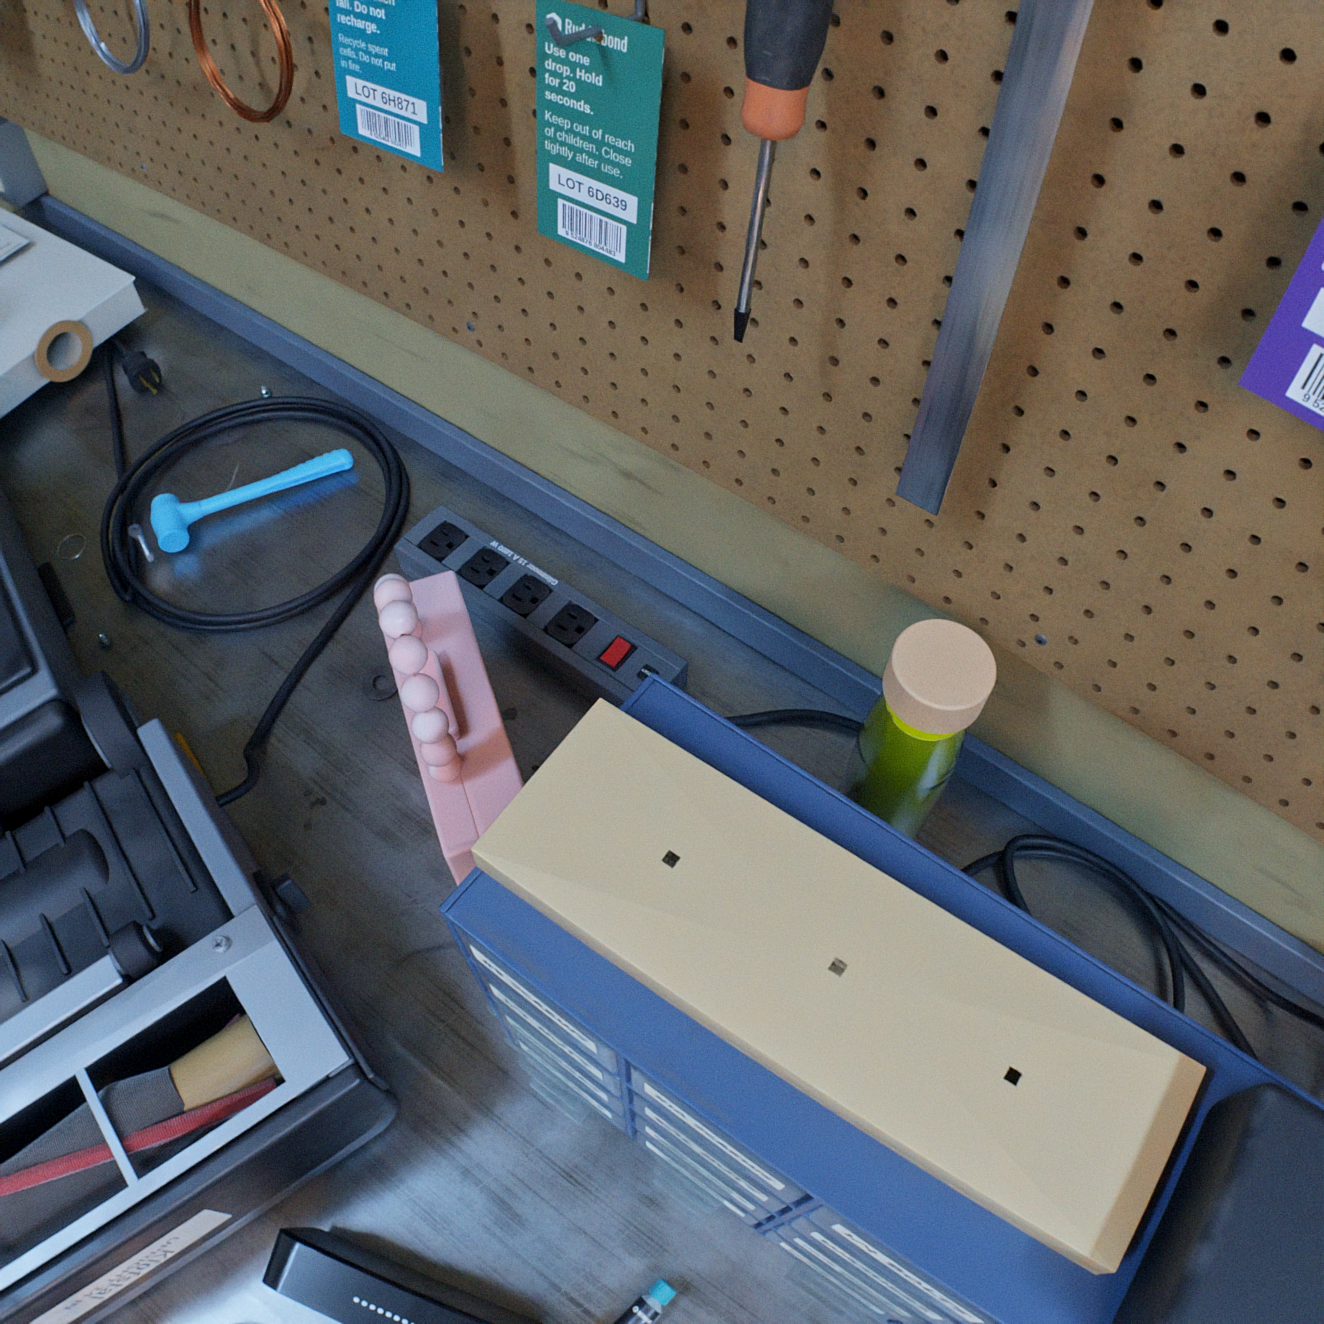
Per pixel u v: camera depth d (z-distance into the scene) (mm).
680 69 456
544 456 828
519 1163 589
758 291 529
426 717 547
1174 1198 344
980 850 708
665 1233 567
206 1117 485
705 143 480
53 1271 427
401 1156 589
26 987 525
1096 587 519
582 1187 582
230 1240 554
